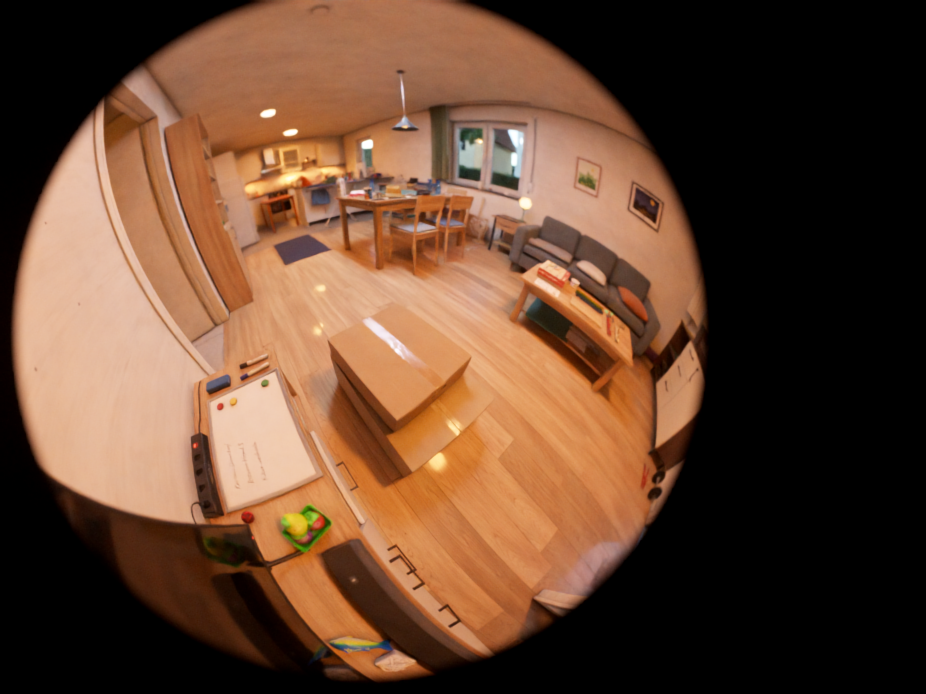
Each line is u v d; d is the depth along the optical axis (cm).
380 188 376.9
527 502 52.9
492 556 39.1
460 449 81.9
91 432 12.0
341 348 82.4
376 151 384.8
